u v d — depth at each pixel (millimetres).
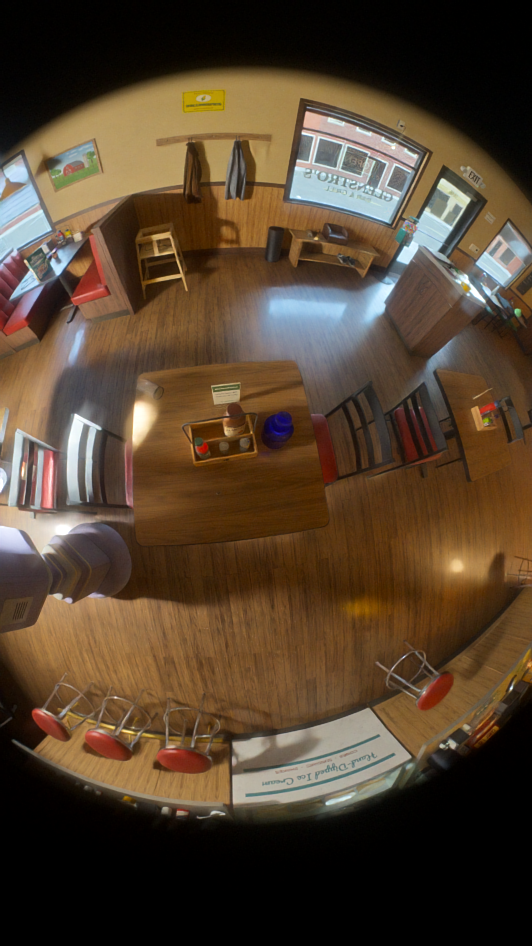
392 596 1386
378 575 1439
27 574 522
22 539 649
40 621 1086
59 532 1364
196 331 1943
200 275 2217
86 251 1767
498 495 1693
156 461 844
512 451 1901
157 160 947
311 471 873
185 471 842
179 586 1354
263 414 926
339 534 1523
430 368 2074
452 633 1232
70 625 1137
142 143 692
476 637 1129
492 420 950
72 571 860
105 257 1255
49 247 1343
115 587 1173
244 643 1254
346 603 1371
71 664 999
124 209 1233
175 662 1161
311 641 1274
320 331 2044
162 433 877
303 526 812
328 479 1178
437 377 1100
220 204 1651
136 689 1023
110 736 448
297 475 865
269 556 1457
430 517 1588
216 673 1156
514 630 774
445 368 2116
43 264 1125
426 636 1249
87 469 858
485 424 959
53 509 1028
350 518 1560
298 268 2381
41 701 691
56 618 1132
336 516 1559
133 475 822
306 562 1456
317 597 1383
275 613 1337
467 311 1272
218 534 786
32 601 525
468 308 1232
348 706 1038
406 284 1723
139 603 1286
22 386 1693
